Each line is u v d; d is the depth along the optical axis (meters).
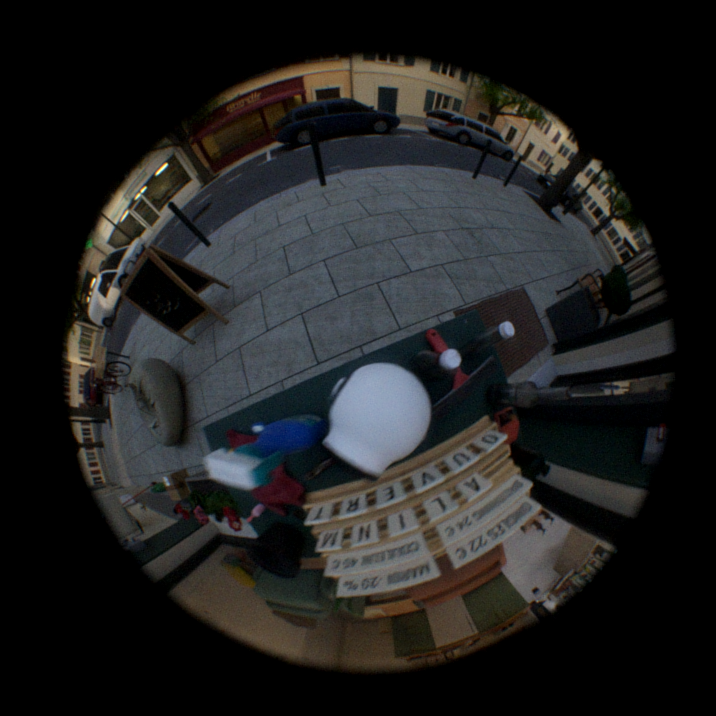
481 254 1.315
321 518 0.258
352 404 0.216
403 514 0.272
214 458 0.115
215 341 1.192
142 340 1.221
